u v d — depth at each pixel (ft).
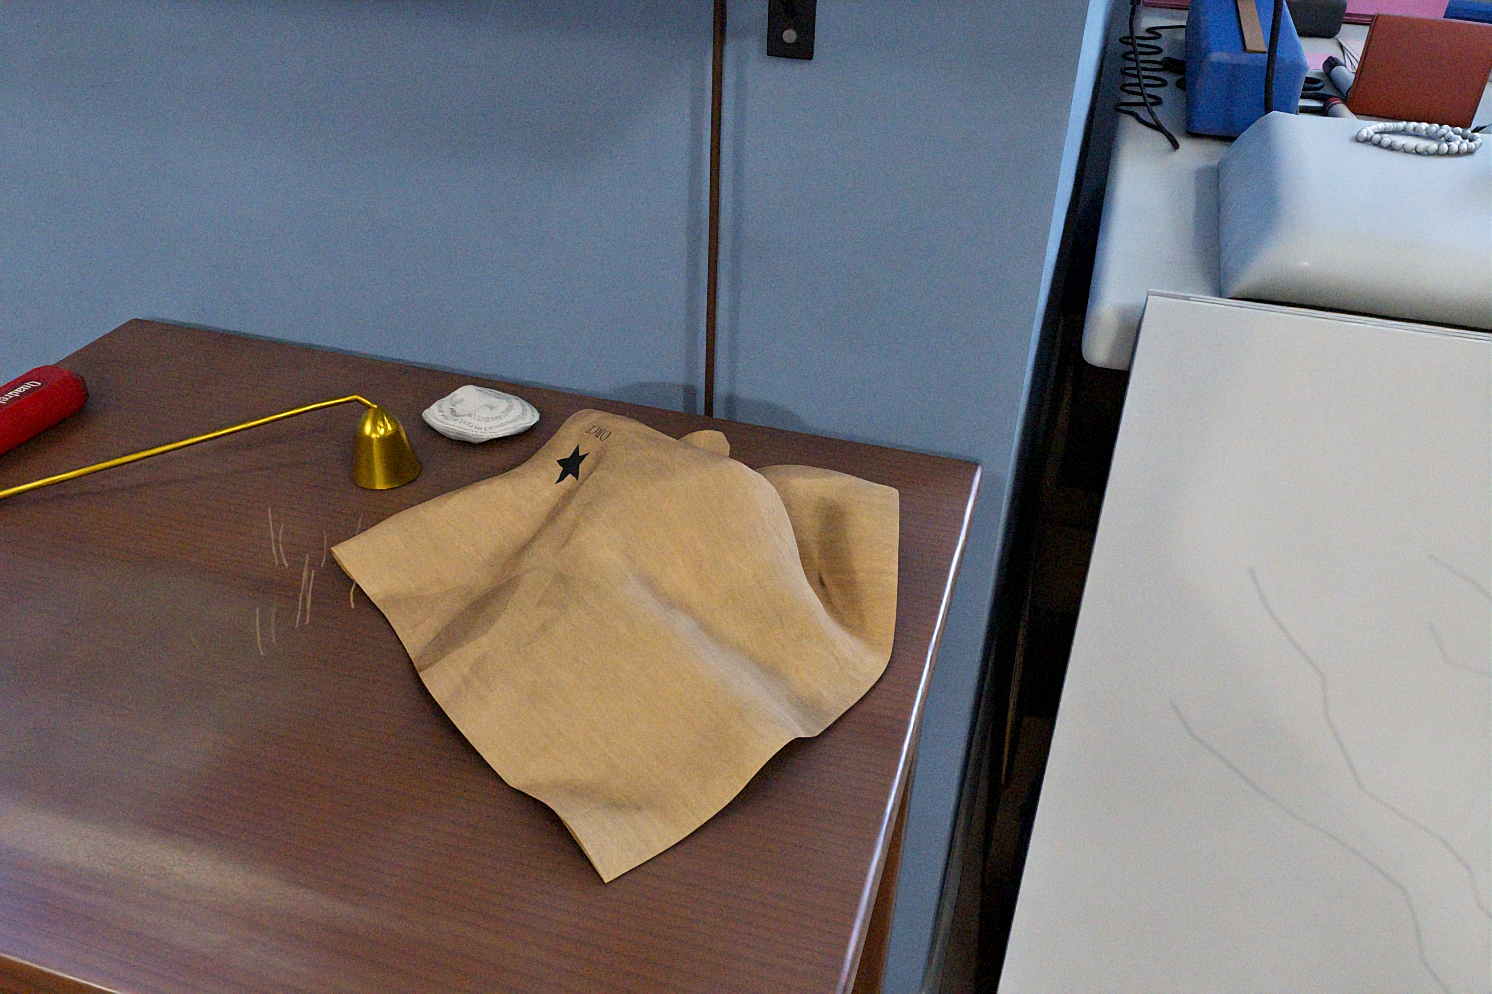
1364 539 2.447
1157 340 2.408
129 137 2.314
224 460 2.023
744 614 1.565
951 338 2.027
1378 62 3.583
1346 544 2.462
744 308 2.113
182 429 2.105
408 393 2.231
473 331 2.311
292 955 1.234
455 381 2.273
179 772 1.439
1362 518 2.432
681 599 1.556
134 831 1.363
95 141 2.343
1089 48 2.251
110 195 2.401
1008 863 4.159
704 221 2.050
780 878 1.328
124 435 2.084
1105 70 6.832
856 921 1.284
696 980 1.219
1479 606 2.434
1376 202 2.481
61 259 2.529
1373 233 2.381
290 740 1.486
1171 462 2.499
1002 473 2.132
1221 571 2.561
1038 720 3.729
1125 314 2.465
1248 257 2.465
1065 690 2.783
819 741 1.504
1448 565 2.420
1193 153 3.333
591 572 1.517
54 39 2.248
